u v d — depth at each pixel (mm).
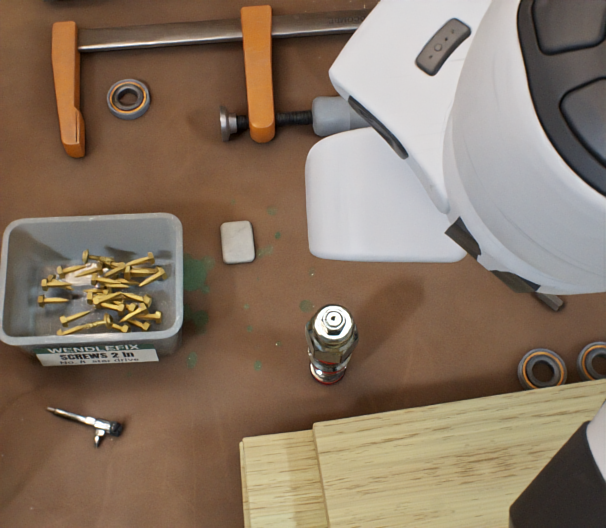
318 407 632
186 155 706
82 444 622
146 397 634
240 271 670
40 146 709
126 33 733
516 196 212
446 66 327
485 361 646
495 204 231
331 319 561
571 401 577
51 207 689
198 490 611
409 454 563
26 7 758
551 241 217
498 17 204
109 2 760
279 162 705
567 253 218
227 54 742
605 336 653
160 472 615
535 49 189
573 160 184
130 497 609
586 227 194
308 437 586
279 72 736
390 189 384
